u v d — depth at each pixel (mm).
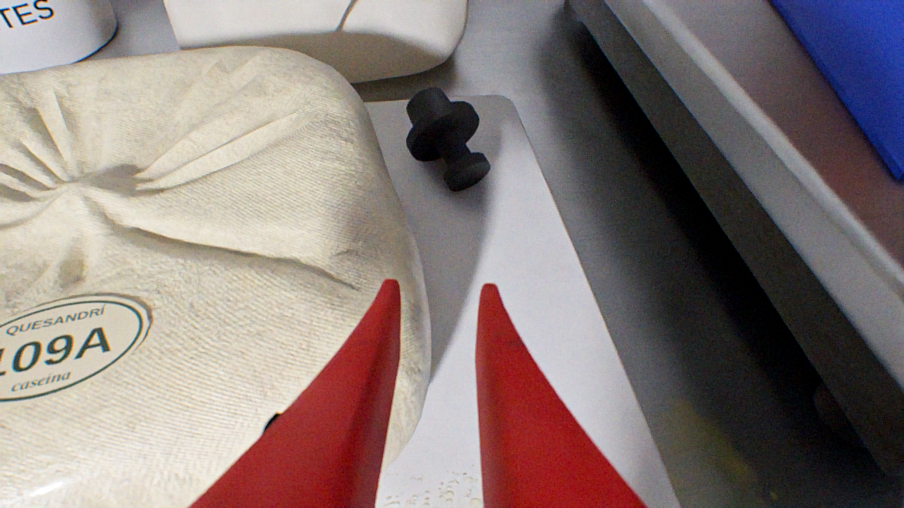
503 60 401
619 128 351
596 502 51
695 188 289
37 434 113
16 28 339
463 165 256
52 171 175
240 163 172
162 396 119
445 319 225
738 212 256
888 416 188
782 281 232
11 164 174
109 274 143
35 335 127
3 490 108
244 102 191
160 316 132
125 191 164
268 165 170
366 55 342
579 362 214
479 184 281
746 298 263
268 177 166
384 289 96
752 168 216
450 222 262
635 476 186
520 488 54
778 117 211
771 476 207
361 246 153
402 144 300
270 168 169
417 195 273
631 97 375
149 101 190
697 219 298
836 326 206
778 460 211
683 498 200
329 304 136
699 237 289
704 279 270
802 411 225
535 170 290
